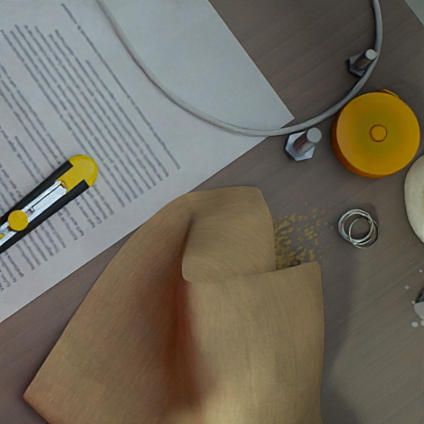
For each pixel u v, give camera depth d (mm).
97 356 620
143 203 634
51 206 627
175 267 621
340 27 648
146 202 634
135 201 634
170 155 638
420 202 621
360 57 627
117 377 619
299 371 566
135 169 637
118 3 651
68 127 641
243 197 619
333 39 647
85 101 643
